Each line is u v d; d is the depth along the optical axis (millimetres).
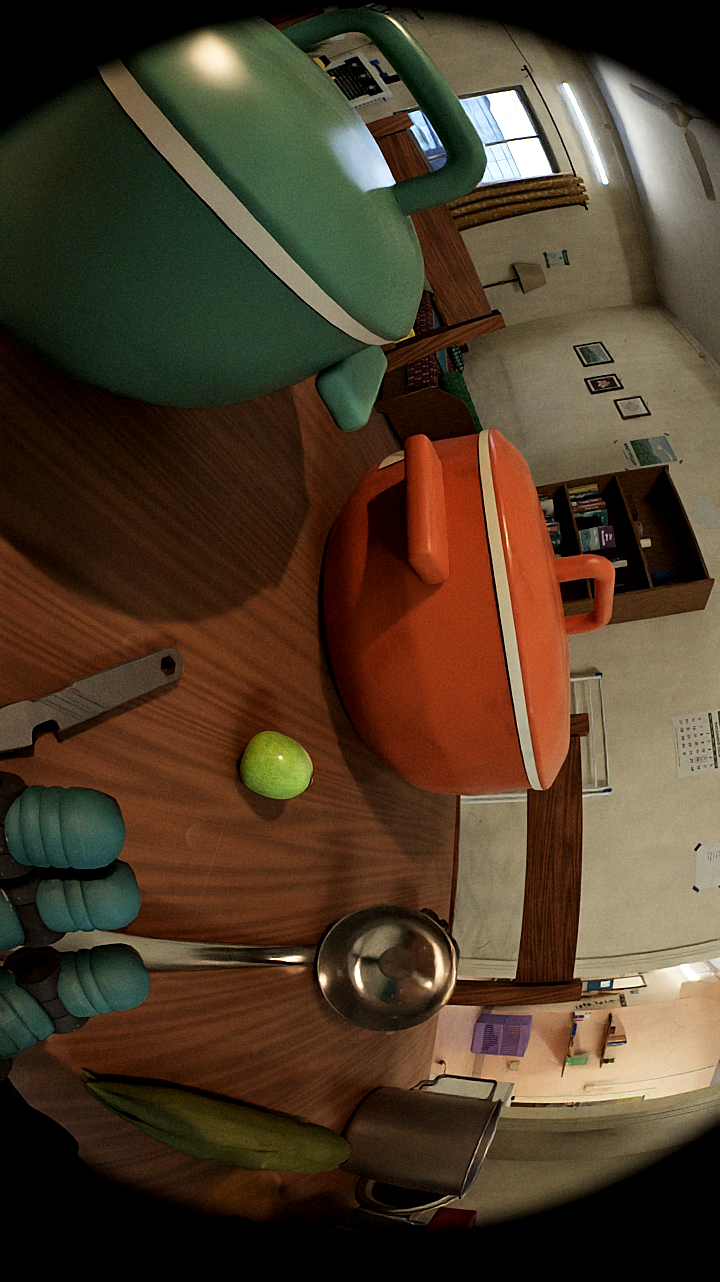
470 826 2027
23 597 101
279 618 215
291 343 105
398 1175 113
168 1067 93
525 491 207
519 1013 3146
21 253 52
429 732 208
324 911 205
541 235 2846
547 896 466
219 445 188
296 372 129
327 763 233
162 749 140
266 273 76
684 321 2727
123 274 66
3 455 94
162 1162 58
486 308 561
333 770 238
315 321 98
